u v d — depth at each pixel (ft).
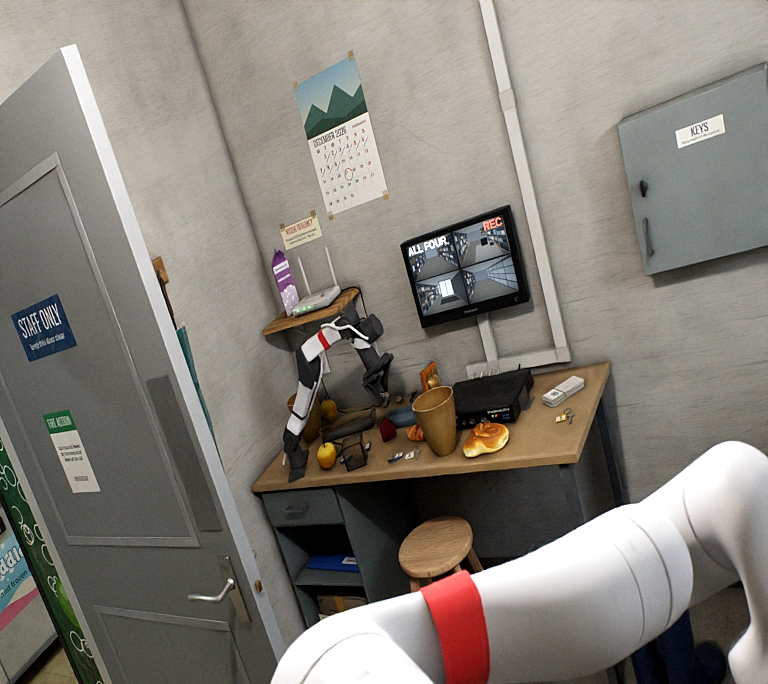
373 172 8.899
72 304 5.583
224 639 6.026
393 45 8.186
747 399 7.389
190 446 5.313
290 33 8.877
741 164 6.451
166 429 5.420
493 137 7.911
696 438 7.821
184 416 5.231
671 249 7.024
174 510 5.769
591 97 7.215
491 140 7.936
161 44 9.263
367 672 1.198
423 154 8.447
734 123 6.372
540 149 7.673
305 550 10.412
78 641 9.928
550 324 8.301
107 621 7.277
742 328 7.181
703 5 6.436
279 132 9.486
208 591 5.903
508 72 7.548
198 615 6.141
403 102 8.359
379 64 8.362
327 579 9.795
